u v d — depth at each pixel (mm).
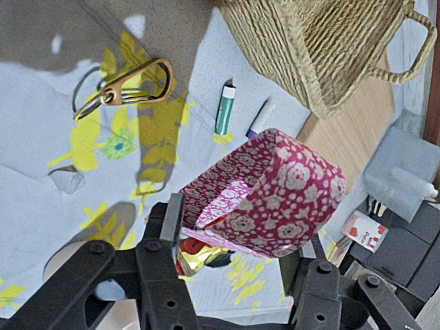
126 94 237
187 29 249
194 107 293
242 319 1746
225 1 229
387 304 111
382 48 315
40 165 210
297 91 264
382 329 105
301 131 454
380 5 332
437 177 1099
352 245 1163
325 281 120
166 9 227
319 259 131
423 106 793
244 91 333
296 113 429
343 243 991
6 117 179
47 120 201
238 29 258
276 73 274
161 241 126
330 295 113
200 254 346
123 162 261
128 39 216
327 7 347
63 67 193
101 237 283
